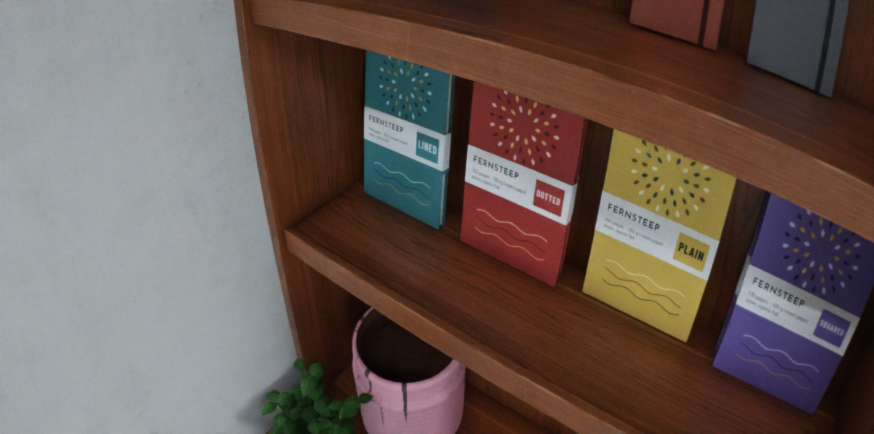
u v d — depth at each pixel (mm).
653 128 348
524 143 621
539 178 623
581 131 571
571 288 658
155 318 702
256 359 911
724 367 535
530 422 885
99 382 636
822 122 336
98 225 586
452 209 791
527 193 640
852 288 412
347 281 688
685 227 538
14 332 502
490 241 699
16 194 473
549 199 623
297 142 719
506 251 687
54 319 554
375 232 751
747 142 305
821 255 429
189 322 761
